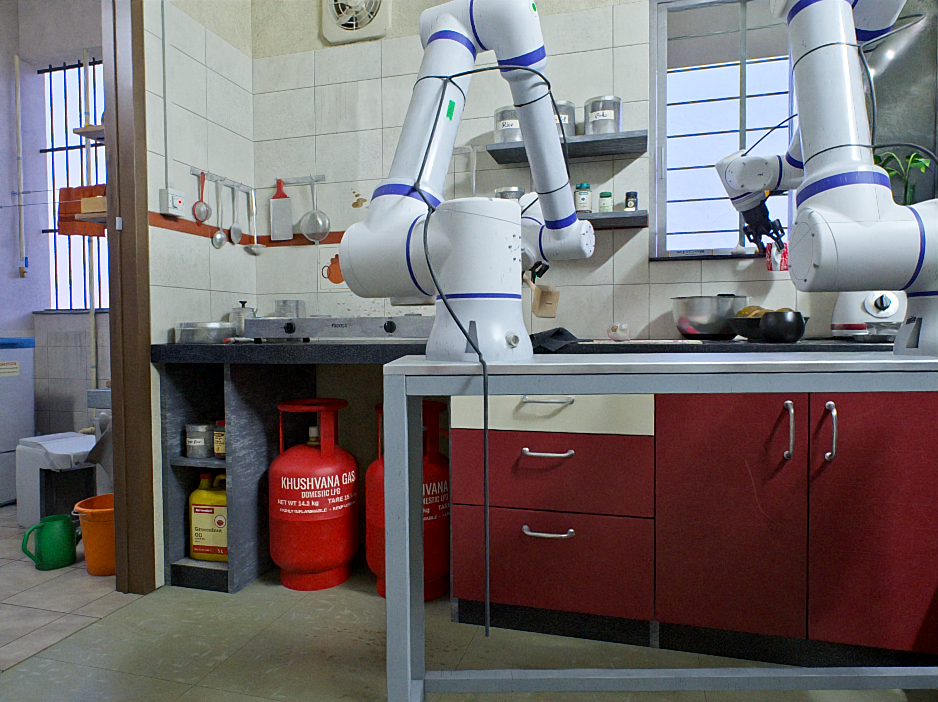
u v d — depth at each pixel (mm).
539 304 1809
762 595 1582
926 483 1475
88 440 2806
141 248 2025
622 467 1669
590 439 1691
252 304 2597
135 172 2001
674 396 1627
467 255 1057
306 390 2490
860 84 1195
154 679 1550
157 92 2086
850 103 1173
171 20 2148
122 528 2045
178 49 2183
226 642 1731
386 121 2438
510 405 1750
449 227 1072
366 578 2170
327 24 2474
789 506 1559
